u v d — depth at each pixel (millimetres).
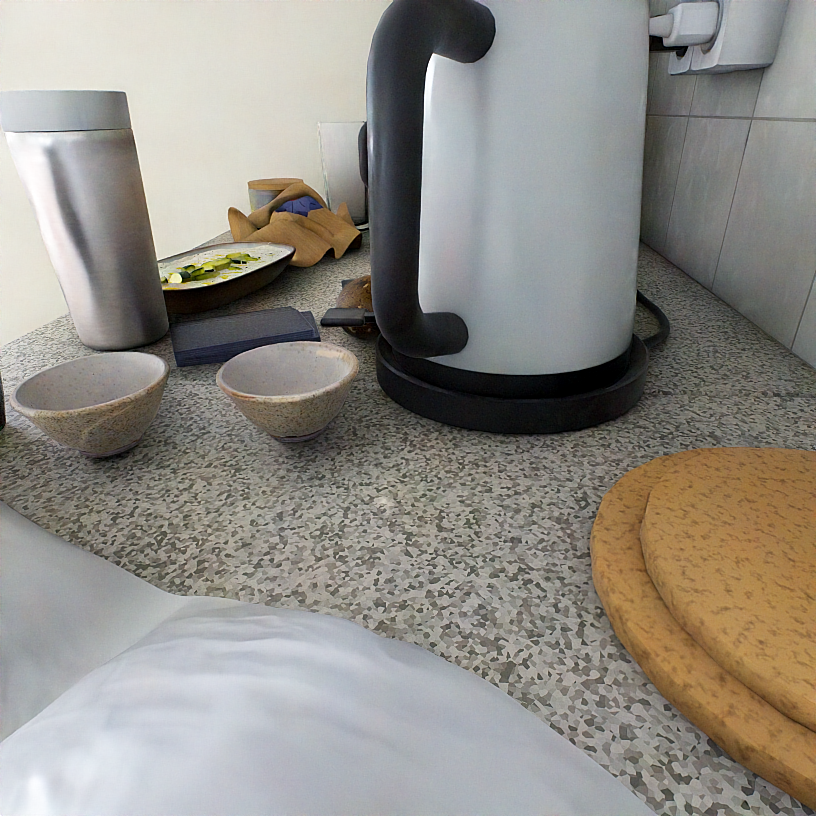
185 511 259
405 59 210
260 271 542
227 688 115
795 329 402
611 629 196
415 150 226
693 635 177
